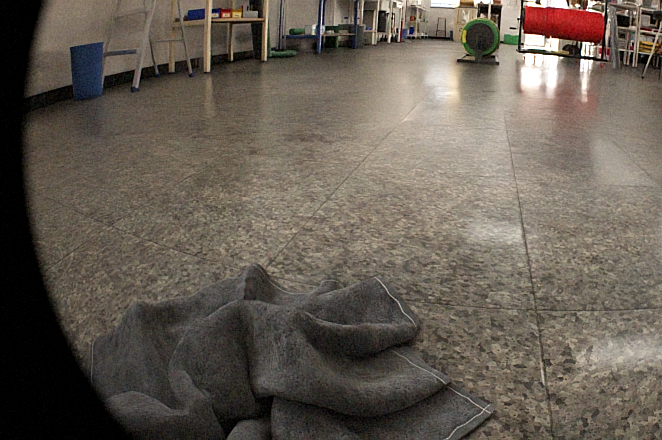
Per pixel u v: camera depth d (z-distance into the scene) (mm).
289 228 537
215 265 414
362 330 298
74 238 358
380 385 260
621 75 4000
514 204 695
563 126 1337
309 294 381
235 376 212
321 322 270
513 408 279
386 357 312
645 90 2783
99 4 1473
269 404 237
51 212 391
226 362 214
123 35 1761
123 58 1800
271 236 507
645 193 777
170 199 554
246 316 257
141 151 754
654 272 490
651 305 419
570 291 451
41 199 413
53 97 1200
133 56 1898
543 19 4904
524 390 300
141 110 1169
